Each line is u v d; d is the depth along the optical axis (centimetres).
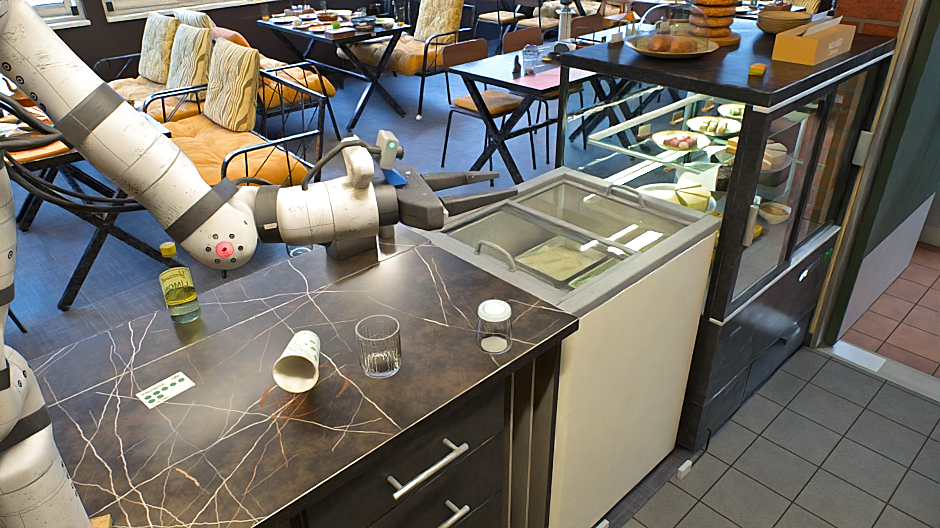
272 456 103.9
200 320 137.4
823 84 180.9
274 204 73.5
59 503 79.9
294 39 627.8
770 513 202.5
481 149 488.9
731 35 210.8
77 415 113.0
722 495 208.8
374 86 529.1
